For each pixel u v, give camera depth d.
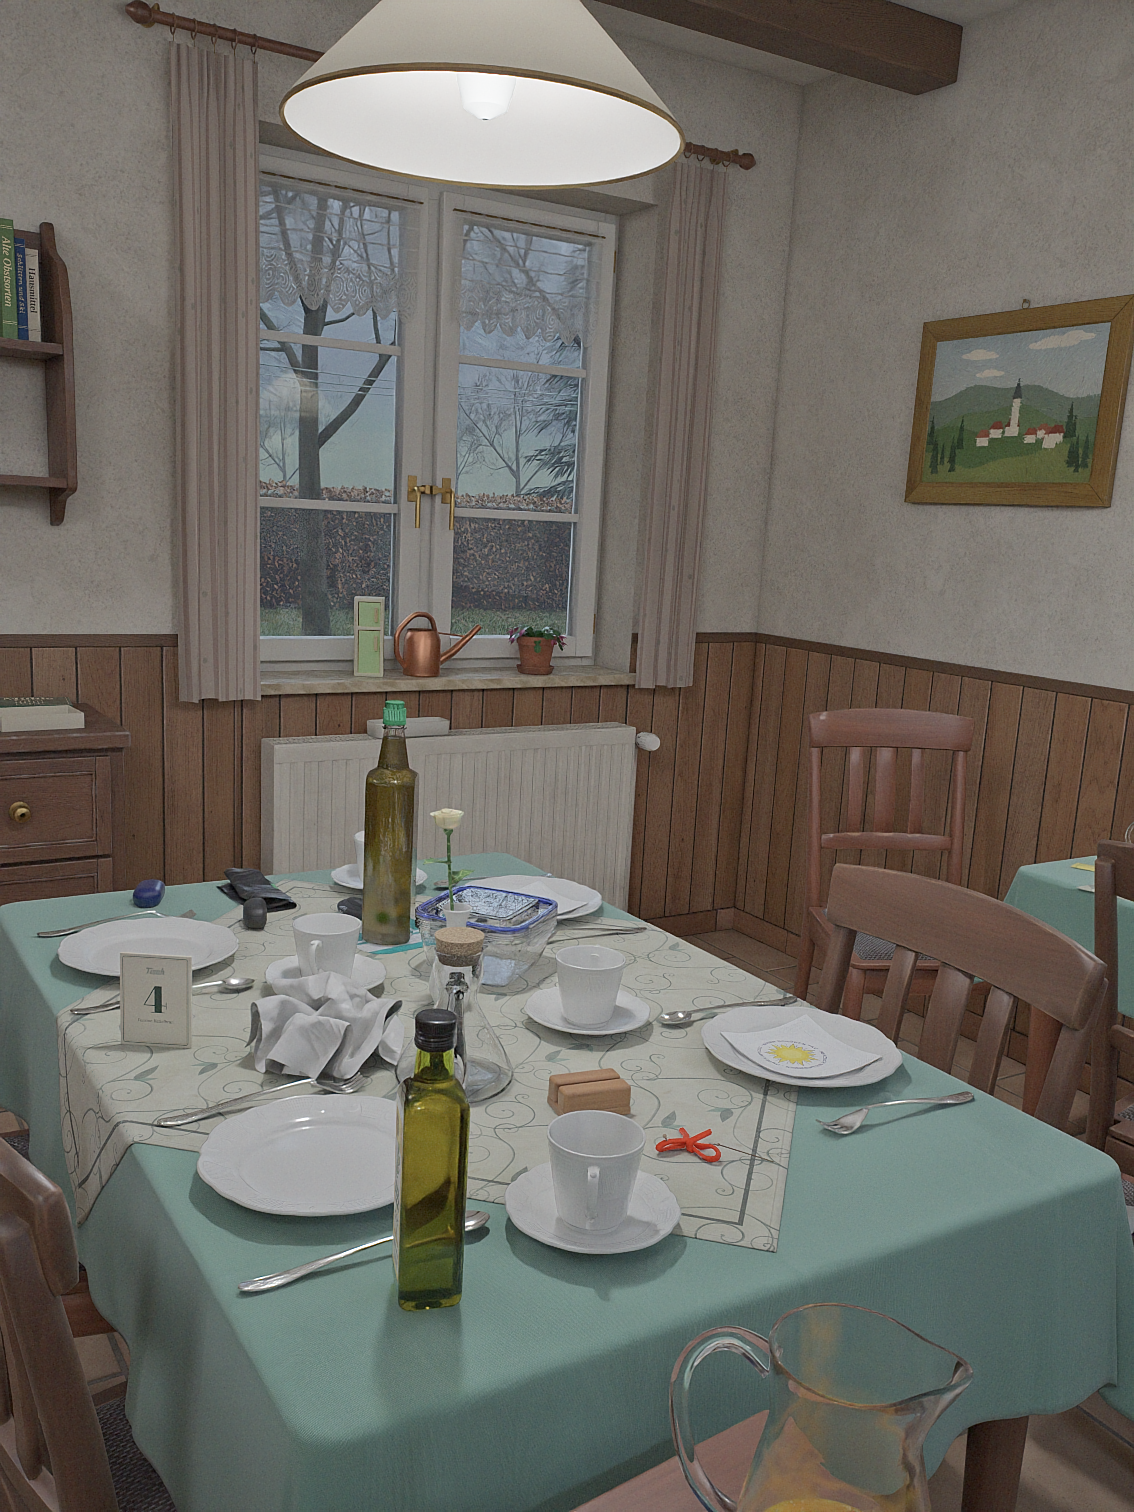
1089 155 3.017
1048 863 2.318
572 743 3.650
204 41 2.933
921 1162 1.195
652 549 3.728
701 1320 0.952
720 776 4.133
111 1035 1.377
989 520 3.310
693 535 3.774
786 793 4.017
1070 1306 1.176
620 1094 1.246
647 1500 0.835
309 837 3.290
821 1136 1.235
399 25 1.166
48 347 2.703
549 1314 0.940
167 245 2.972
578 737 3.656
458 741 3.457
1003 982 1.445
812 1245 1.048
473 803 3.525
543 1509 0.887
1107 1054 1.931
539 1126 1.221
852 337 3.676
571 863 3.731
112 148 2.877
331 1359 0.880
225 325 2.993
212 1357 0.953
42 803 2.674
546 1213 1.056
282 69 3.030
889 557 3.605
